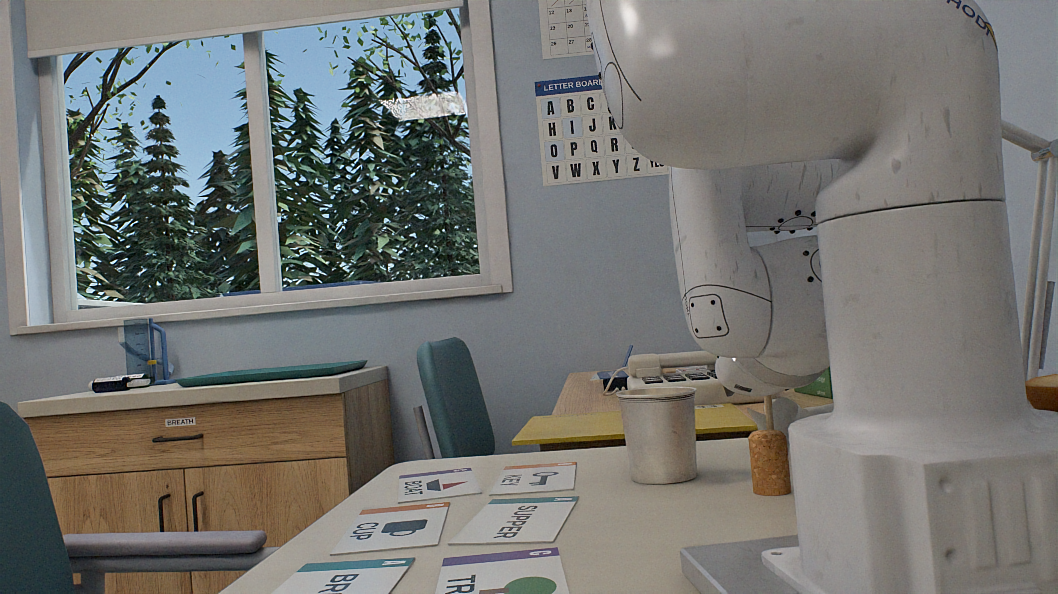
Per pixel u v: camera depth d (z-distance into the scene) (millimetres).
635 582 434
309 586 469
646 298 2124
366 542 558
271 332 2215
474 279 2267
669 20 339
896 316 326
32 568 769
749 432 945
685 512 573
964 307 318
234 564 851
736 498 602
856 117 334
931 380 320
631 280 2129
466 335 2165
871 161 335
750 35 328
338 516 652
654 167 2129
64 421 1839
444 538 557
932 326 320
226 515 1798
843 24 325
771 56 326
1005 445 293
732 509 571
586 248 2142
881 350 331
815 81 326
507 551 512
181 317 2219
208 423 1808
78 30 2328
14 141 2289
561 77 2161
